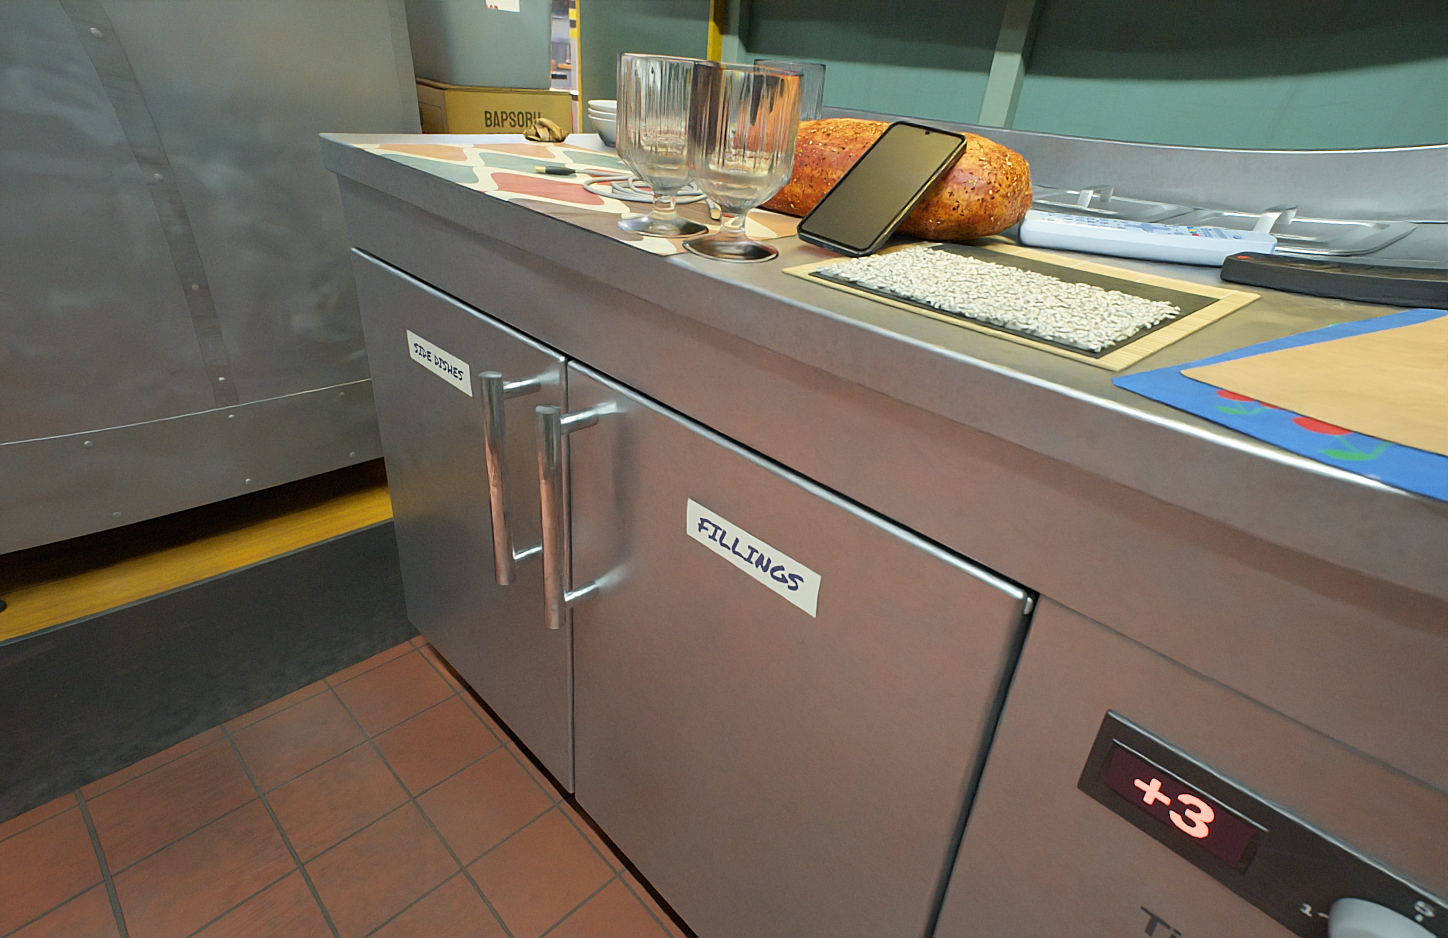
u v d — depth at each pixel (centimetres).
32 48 92.1
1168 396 39.3
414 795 119.1
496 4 171.2
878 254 62.8
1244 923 44.2
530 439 83.9
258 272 110.5
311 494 140.9
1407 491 32.6
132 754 121.8
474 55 152.6
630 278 62.2
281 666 131.9
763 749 69.9
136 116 97.3
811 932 72.8
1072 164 100.3
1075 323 47.3
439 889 107.0
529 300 76.1
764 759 70.2
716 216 70.4
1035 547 45.2
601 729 92.0
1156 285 59.1
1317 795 39.6
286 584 126.7
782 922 75.8
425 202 82.5
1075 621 45.3
